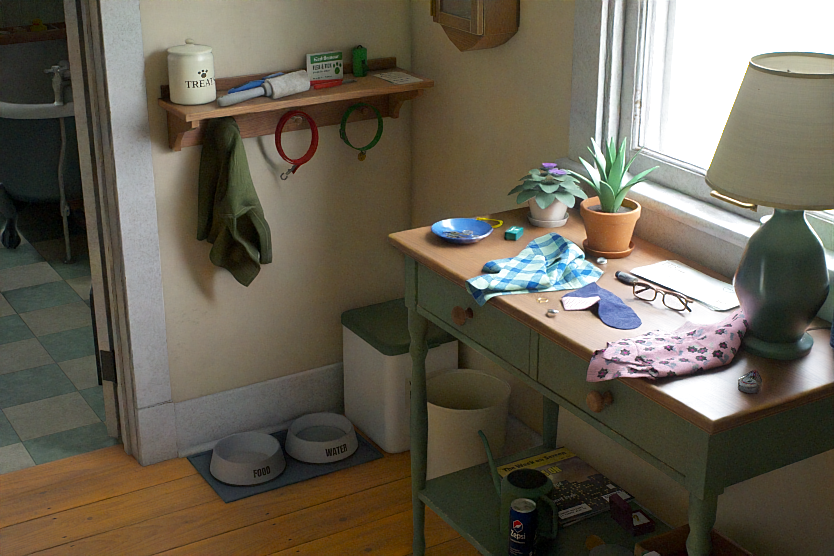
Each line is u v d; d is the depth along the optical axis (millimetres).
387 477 3362
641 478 2932
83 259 4875
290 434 3453
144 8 3048
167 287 3311
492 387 3304
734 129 2036
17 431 3602
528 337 2399
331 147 3430
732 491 2668
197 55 3022
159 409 3385
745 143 2010
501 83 3116
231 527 3142
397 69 3424
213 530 3130
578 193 2767
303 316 3554
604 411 2234
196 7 3113
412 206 3617
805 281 2086
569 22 2841
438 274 2647
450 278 2550
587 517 2818
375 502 3248
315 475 3359
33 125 4704
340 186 3483
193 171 3246
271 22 3227
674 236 2645
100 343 3447
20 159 4782
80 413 3703
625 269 2543
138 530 3131
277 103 3095
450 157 3388
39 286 4620
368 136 3478
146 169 3160
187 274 3329
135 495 3283
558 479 2956
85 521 3169
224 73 3205
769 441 2099
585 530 2778
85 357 4057
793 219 2094
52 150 4757
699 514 2062
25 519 3178
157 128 3160
